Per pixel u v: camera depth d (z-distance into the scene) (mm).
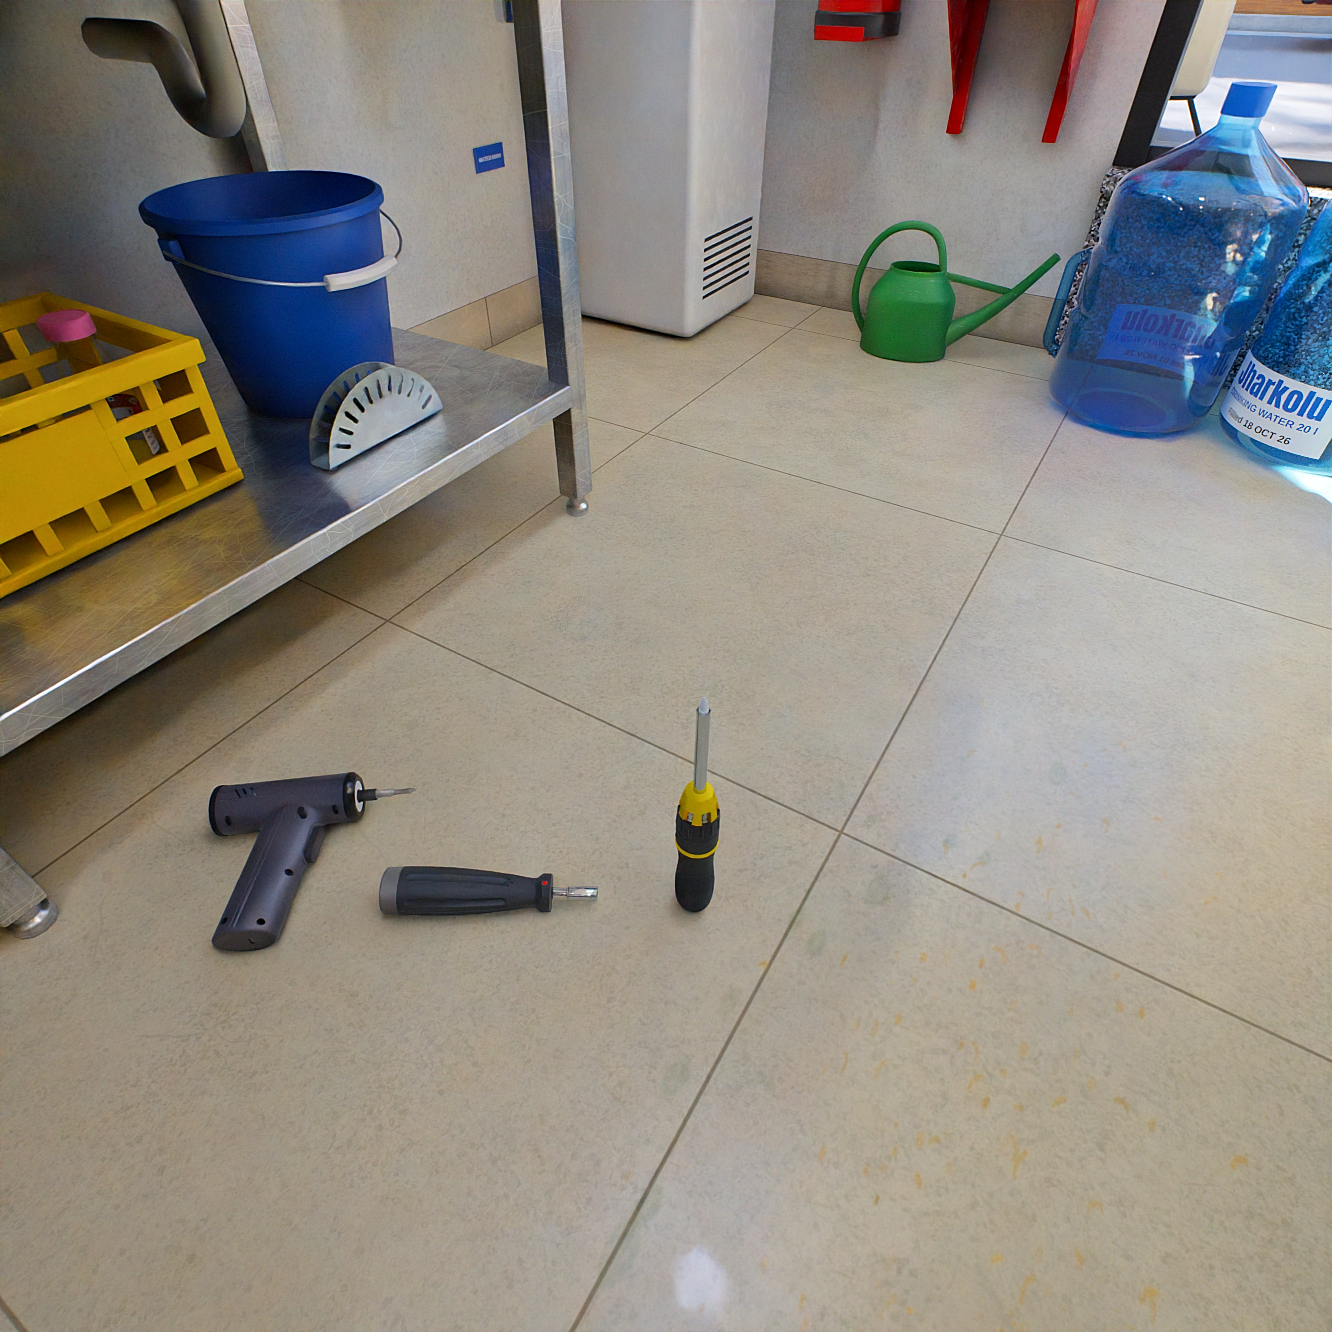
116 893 694
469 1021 611
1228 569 1060
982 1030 607
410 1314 480
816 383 1512
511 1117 561
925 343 1559
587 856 723
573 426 1054
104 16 917
